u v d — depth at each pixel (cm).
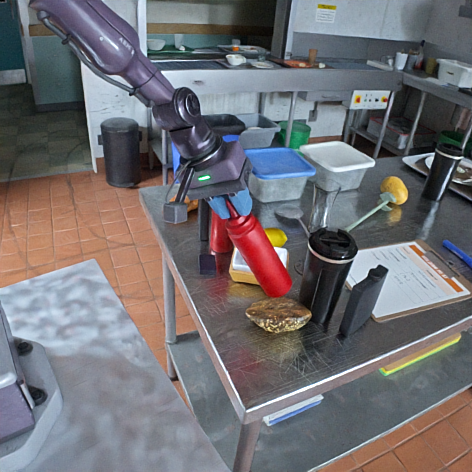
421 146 365.4
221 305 75.8
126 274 213.7
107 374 59.9
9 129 382.9
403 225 107.2
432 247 99.1
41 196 276.0
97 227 249.0
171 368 154.3
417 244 98.8
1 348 41.7
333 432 120.3
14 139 361.5
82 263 81.8
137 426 53.2
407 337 72.2
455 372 142.8
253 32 482.5
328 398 130.8
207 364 139.1
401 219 110.0
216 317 73.0
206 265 83.6
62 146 353.9
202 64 276.1
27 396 43.4
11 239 230.9
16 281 200.7
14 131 378.9
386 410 127.9
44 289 74.2
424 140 366.0
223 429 118.7
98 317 69.7
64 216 256.5
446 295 82.6
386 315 76.4
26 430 45.6
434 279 87.1
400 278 86.5
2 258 215.1
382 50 361.0
